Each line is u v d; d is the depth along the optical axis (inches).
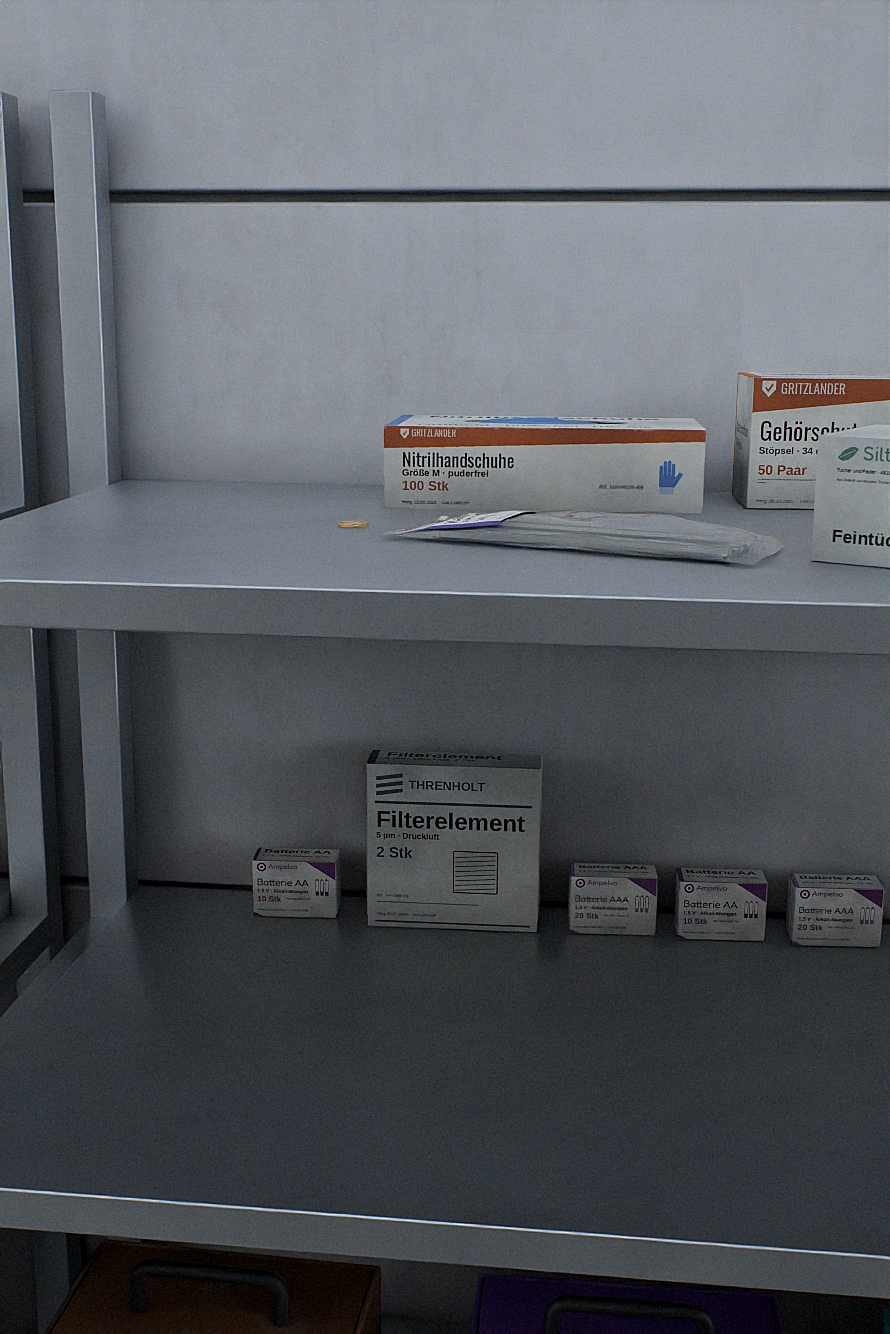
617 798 53.63
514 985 47.61
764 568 34.89
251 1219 35.79
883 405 44.57
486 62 48.63
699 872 51.45
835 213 48.37
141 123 50.37
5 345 50.38
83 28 49.91
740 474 46.78
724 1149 38.34
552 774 53.72
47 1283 58.51
